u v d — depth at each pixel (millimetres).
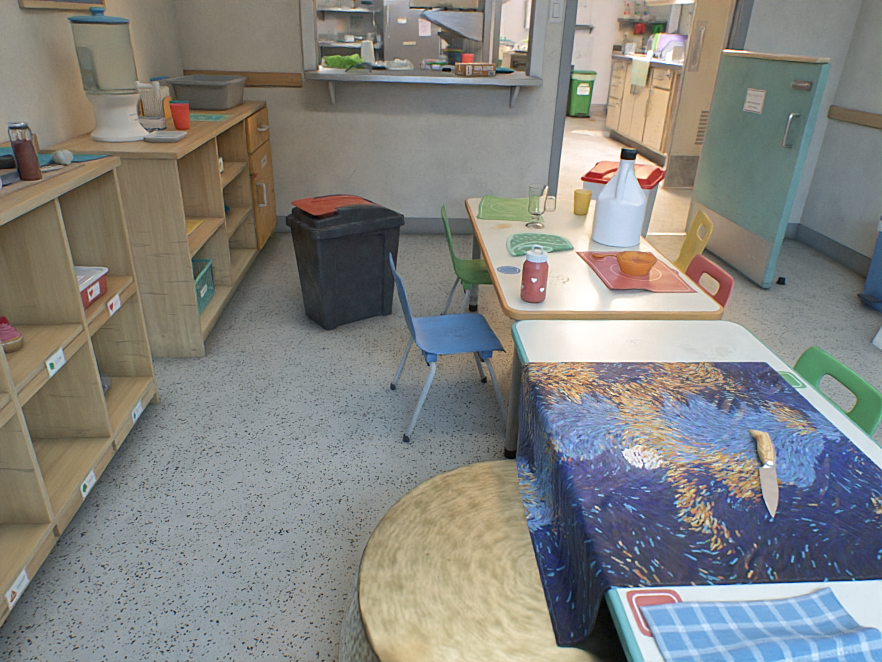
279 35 3383
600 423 1182
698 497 1001
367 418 2063
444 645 874
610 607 825
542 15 3407
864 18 3467
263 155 3352
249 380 2256
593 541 911
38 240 1506
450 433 2002
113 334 1984
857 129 3518
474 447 1940
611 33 9206
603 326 1572
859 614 809
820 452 1121
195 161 2571
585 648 877
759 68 3211
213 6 3306
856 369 2477
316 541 1569
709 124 3700
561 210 2566
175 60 3304
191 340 2368
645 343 1494
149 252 2212
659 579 850
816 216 3862
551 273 1901
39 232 1497
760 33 3526
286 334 2595
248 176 3118
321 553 1534
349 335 2605
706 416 1214
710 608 806
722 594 831
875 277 3025
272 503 1687
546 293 1757
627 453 1100
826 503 998
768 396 1289
